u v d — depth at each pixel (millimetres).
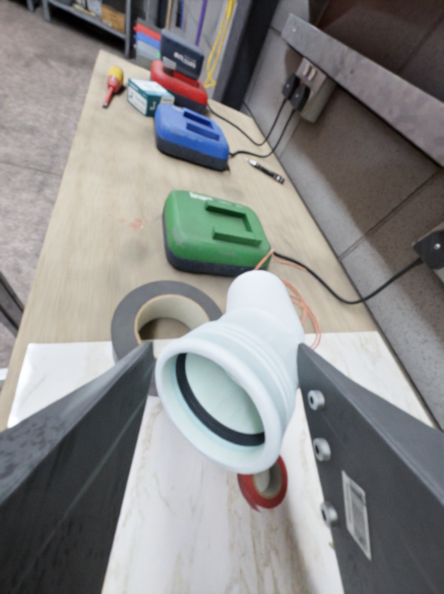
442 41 355
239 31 768
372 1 462
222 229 298
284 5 731
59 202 303
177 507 181
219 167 519
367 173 461
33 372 193
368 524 51
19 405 178
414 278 381
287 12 716
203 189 463
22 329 208
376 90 411
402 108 371
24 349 200
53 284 241
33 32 2597
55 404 56
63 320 225
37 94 1961
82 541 53
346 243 500
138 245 315
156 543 166
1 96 1760
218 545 179
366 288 456
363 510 52
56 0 2855
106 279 268
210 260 305
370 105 420
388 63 430
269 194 572
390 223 418
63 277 249
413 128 355
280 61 742
